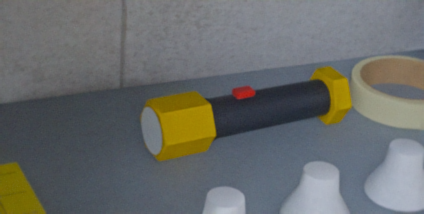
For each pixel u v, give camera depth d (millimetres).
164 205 685
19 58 795
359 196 712
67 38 803
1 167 697
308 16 889
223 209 619
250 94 757
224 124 744
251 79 865
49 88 819
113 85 842
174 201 690
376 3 912
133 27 823
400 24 935
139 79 849
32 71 805
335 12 898
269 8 868
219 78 863
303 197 664
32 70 805
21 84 807
